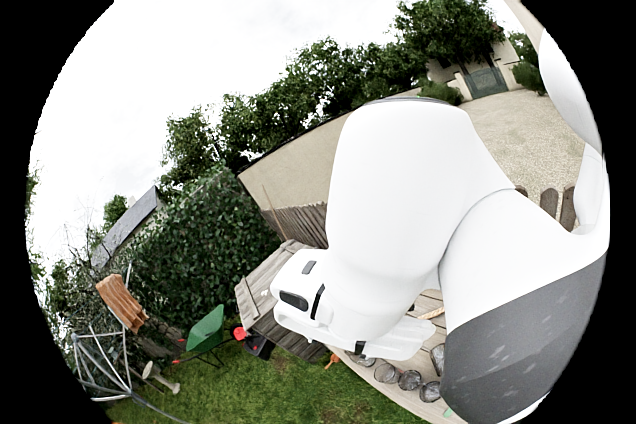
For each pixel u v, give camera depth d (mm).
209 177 2659
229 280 2661
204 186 2653
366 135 69
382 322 105
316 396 885
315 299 121
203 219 2658
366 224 79
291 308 180
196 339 1669
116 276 681
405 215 68
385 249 78
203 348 1460
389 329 119
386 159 66
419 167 60
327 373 1080
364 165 73
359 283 99
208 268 2529
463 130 52
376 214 75
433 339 391
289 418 724
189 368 1624
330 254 120
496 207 59
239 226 2774
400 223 70
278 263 1591
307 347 1195
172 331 2112
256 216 3041
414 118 55
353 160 77
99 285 424
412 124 56
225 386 1199
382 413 550
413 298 104
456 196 63
